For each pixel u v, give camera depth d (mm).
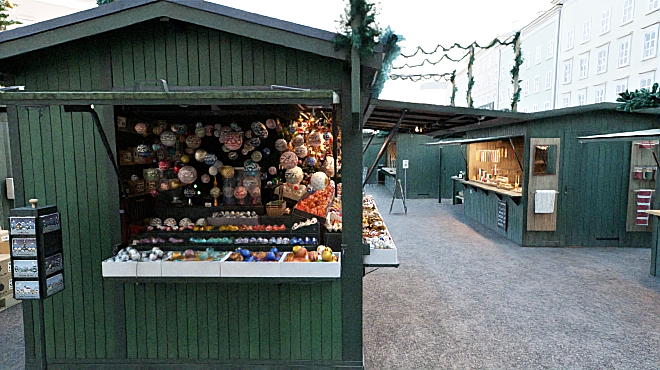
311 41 2520
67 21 2570
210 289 2981
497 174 10639
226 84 2833
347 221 2880
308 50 2526
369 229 3610
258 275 2669
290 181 3024
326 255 2660
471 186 9708
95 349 3067
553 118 6989
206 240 3102
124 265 2705
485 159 9777
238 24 2532
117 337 3045
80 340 3064
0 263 4536
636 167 6902
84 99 1712
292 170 3007
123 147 4075
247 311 2984
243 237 3104
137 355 3061
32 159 2955
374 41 2453
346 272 2915
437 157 13948
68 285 3028
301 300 2956
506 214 7865
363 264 2944
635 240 7119
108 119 2892
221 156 6358
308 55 2788
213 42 2809
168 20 2573
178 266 2689
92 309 3038
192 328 3015
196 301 2996
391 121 4461
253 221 3234
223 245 2993
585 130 6984
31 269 2571
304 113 3770
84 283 3022
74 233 2988
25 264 2572
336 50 2518
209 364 3021
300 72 2800
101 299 3026
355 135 2819
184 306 3003
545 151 6995
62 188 2960
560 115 6980
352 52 2451
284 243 2977
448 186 14023
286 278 2662
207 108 3288
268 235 3093
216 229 3169
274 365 2997
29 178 2964
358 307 2935
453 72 17221
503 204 7985
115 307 3024
